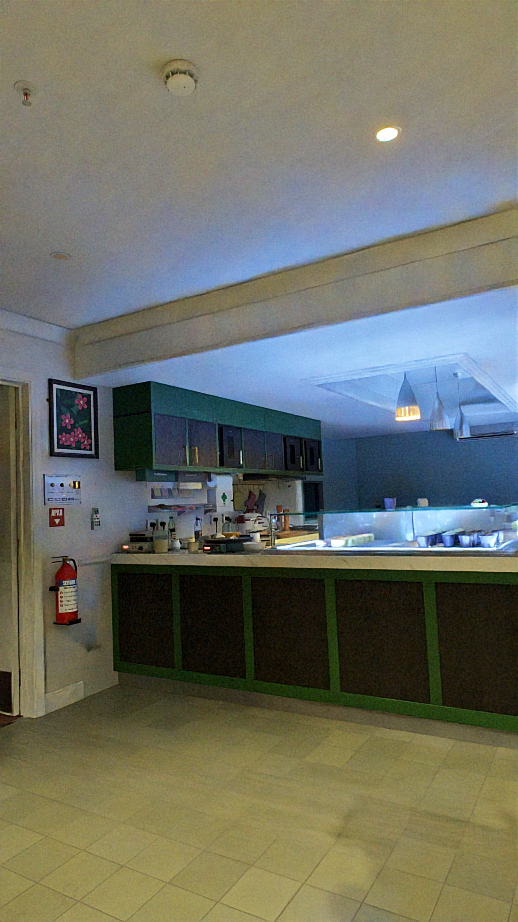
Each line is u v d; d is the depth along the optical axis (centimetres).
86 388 402.1
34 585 354.3
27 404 362.4
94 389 408.1
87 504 397.1
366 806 231.7
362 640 314.1
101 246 266.4
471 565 285.6
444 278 270.2
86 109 174.8
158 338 359.1
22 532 358.1
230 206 235.7
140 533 413.4
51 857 207.1
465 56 160.4
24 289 313.6
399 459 912.6
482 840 205.6
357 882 186.2
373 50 156.7
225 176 213.9
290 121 184.5
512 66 165.0
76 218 239.8
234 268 298.2
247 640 350.6
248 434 516.7
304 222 252.2
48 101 170.6
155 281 310.7
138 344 367.5
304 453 612.0
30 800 248.7
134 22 144.2
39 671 352.4
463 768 260.0
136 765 277.9
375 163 209.9
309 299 306.1
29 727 333.2
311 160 206.3
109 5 139.0
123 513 426.3
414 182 223.9
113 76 161.9
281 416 573.5
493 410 628.5
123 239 260.4
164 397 419.2
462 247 265.6
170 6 140.1
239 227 254.0
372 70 164.1
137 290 322.4
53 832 223.1
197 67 160.0
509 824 214.7
